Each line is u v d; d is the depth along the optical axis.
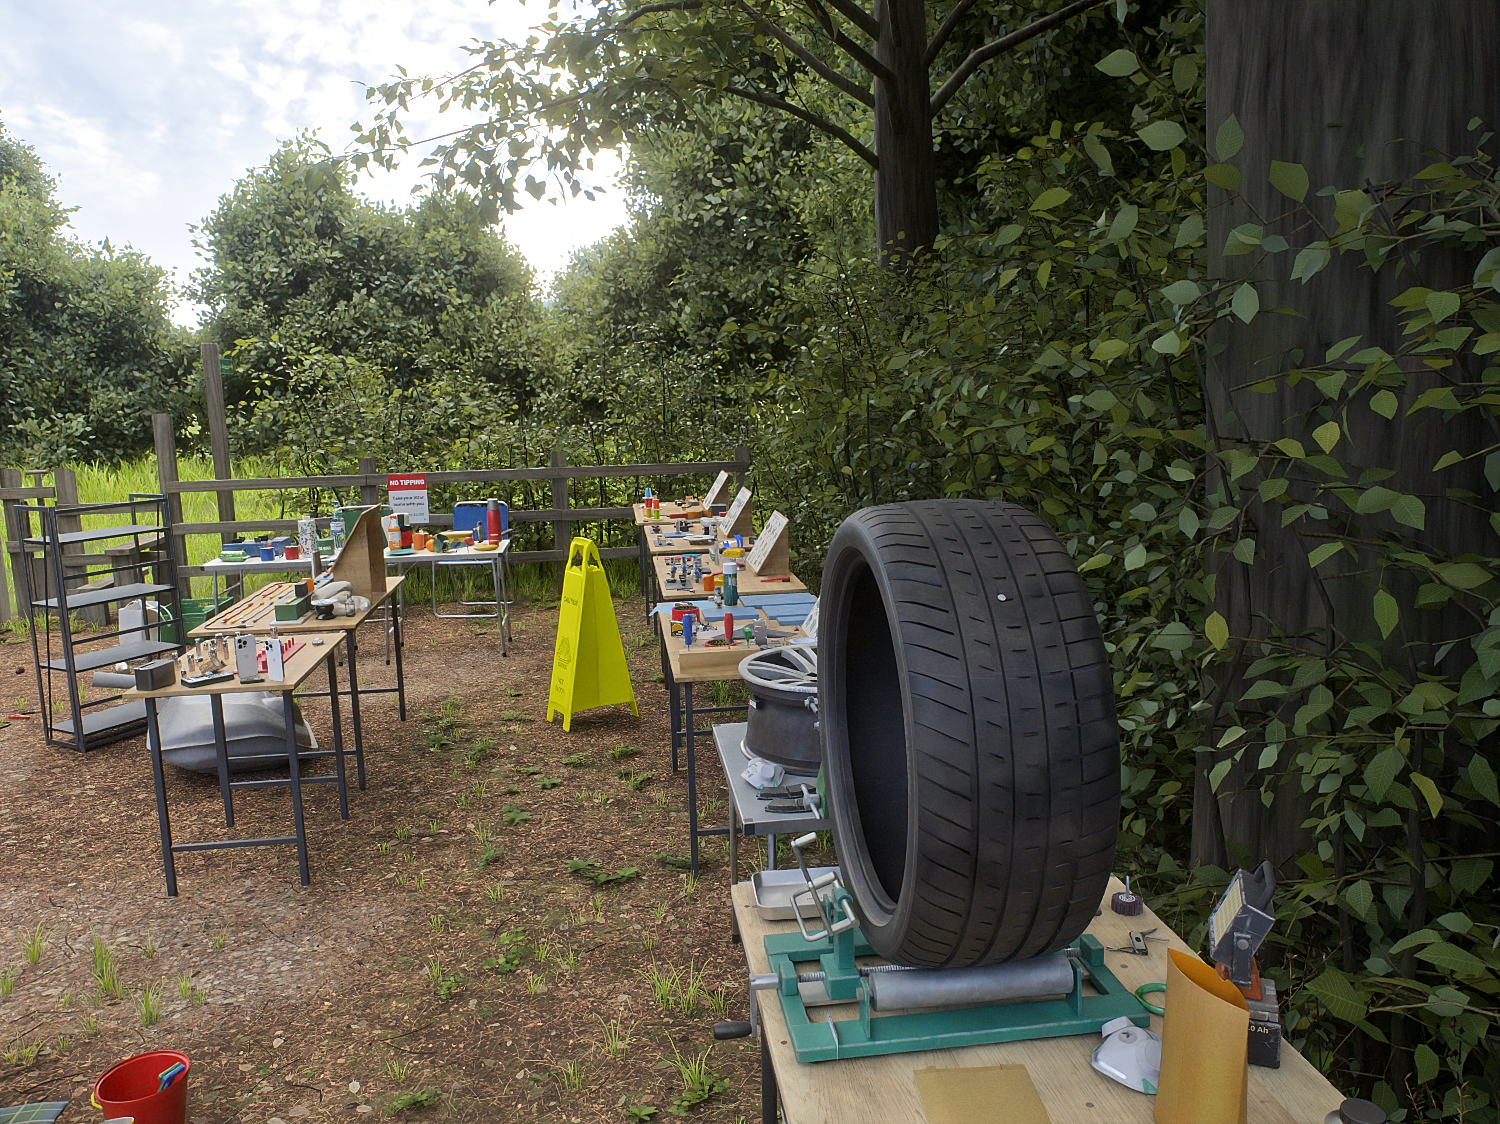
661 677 6.551
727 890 3.825
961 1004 1.633
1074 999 1.548
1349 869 2.324
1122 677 2.915
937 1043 1.507
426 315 23.310
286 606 4.747
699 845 4.207
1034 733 1.289
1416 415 2.315
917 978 1.508
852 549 1.608
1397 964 2.425
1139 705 2.935
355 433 9.437
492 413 10.010
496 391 23.486
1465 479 2.353
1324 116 2.295
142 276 24.552
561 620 5.764
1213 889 2.558
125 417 23.882
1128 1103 1.402
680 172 20.682
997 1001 1.638
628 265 23.914
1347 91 2.273
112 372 23.710
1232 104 2.461
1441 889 2.191
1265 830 2.598
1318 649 2.464
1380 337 2.323
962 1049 1.524
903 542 1.418
